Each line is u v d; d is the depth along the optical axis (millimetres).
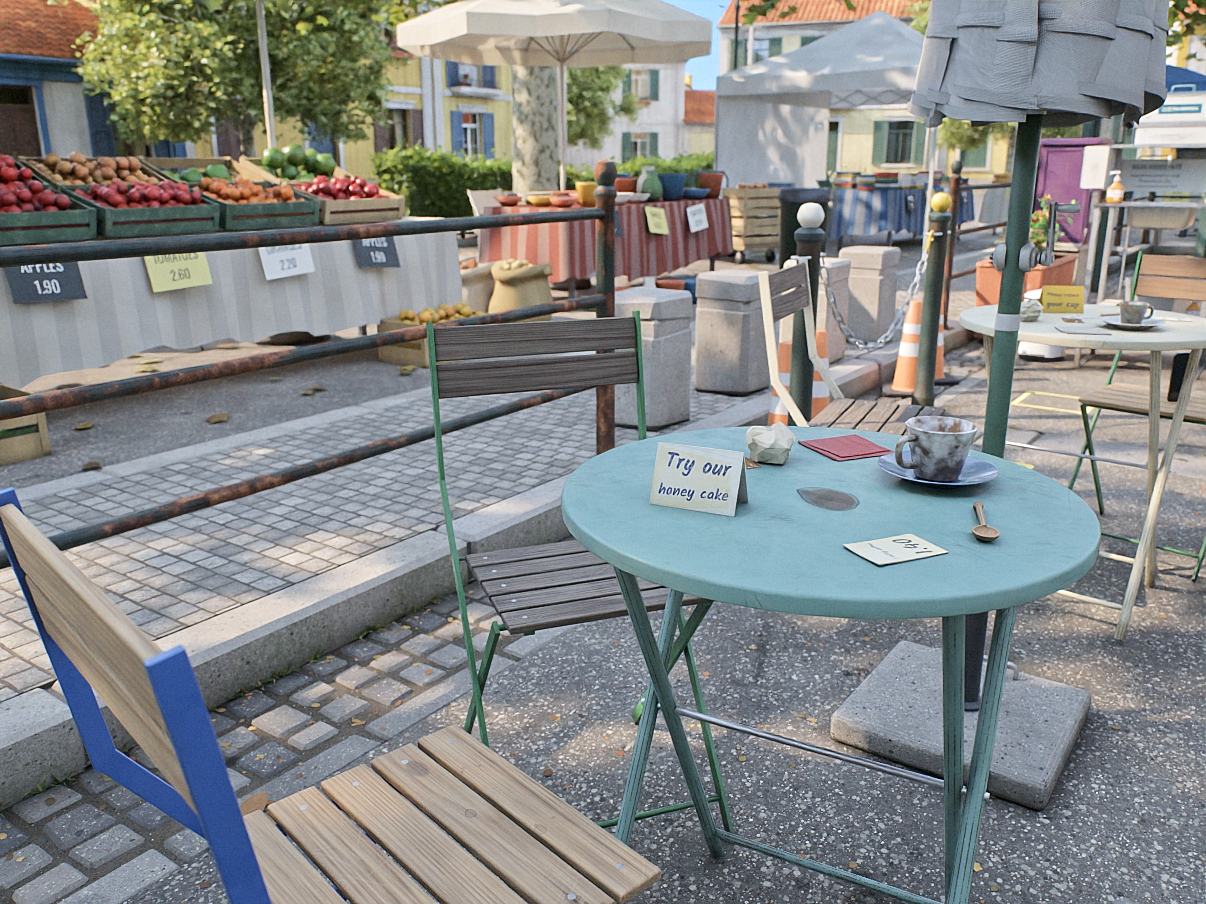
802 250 3128
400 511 2876
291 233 2116
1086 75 1462
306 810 1023
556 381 1770
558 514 2967
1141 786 1798
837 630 2399
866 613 877
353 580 2397
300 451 3475
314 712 2060
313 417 3926
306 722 2019
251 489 2132
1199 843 1648
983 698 1172
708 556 967
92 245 1781
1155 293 2962
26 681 1936
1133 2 1457
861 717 1912
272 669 2187
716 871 1585
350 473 3228
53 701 1860
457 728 1171
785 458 1250
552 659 2261
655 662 1258
